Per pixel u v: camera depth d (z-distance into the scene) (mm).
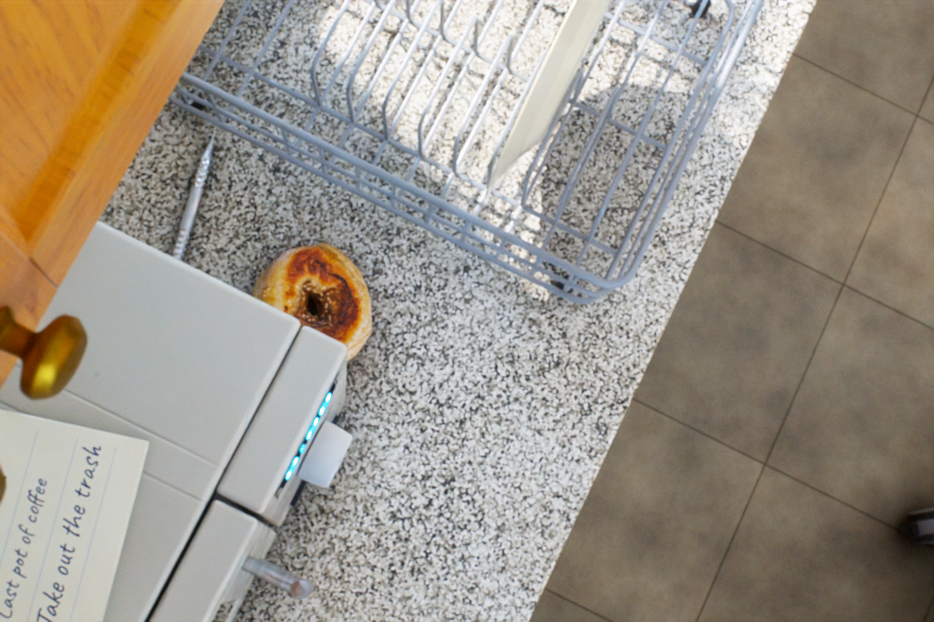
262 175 1111
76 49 460
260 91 1124
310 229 1106
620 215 1136
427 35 1148
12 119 446
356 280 1071
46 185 512
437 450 1084
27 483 776
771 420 2054
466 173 1129
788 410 2060
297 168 1115
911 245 2130
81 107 514
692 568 2000
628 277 997
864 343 2092
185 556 787
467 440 1088
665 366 2053
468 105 1140
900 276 2119
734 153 1157
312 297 1076
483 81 1146
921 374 2092
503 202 1128
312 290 1067
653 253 1133
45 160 500
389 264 1108
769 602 2002
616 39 1165
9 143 457
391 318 1100
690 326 2069
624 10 1171
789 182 2129
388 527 1068
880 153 2154
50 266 543
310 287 1067
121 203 1094
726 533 2015
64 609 766
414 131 1131
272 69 1128
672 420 2038
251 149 1114
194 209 1091
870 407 2074
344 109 1128
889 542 2038
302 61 1132
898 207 2140
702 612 1990
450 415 1090
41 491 776
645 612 1981
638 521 2005
